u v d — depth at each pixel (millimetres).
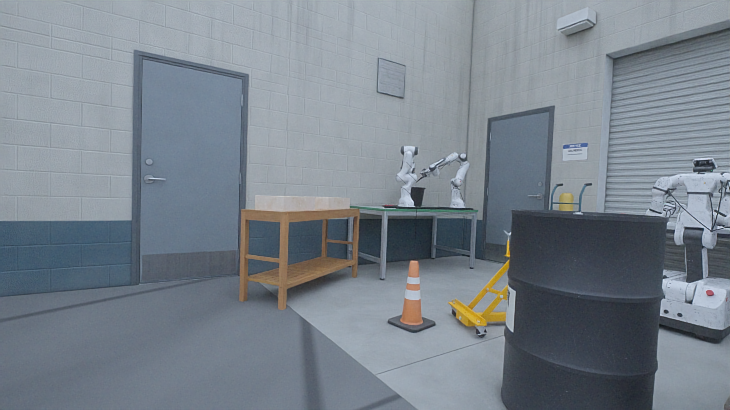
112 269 3144
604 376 1255
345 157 4404
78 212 2989
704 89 3412
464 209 4468
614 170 4082
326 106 4221
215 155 3568
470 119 5569
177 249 3425
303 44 4019
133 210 3197
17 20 2712
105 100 3048
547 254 1355
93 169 3029
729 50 3273
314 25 4078
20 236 2794
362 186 4568
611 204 4101
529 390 1412
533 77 4676
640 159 3859
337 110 4306
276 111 3890
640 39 3664
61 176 2914
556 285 1329
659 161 3718
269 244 3930
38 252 2860
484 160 5336
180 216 3423
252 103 3741
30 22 2754
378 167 4691
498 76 5137
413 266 2491
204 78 3471
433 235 5216
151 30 3204
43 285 2888
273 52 3833
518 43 4866
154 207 3298
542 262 1372
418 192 4457
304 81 4049
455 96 5416
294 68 3975
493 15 5217
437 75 5186
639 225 1234
